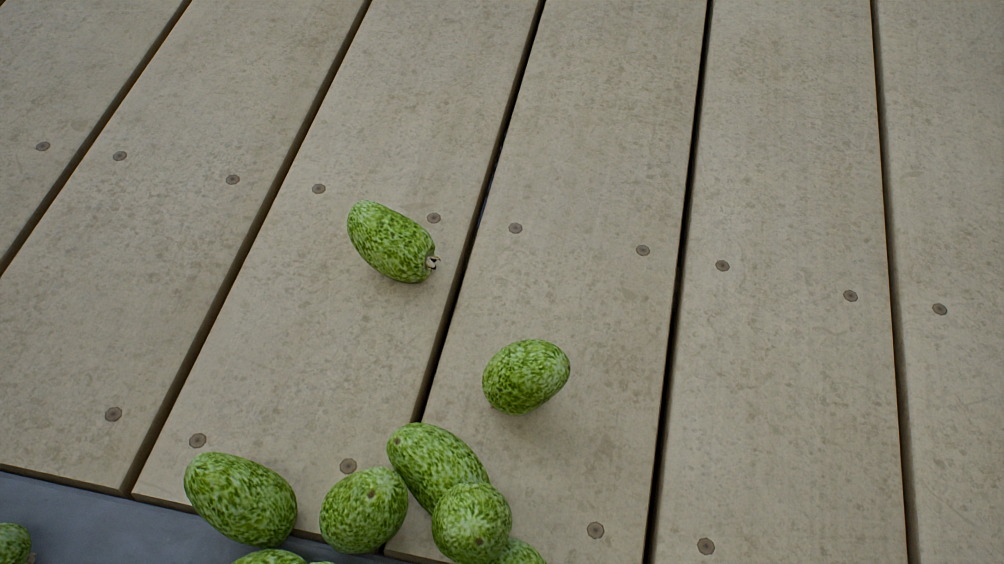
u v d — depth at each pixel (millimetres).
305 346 508
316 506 452
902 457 499
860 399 506
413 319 523
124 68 638
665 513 460
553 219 575
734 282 552
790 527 459
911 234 583
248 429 475
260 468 422
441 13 695
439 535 387
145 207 562
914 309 547
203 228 555
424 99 635
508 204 580
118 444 466
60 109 610
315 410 484
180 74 637
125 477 457
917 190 608
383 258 514
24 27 659
